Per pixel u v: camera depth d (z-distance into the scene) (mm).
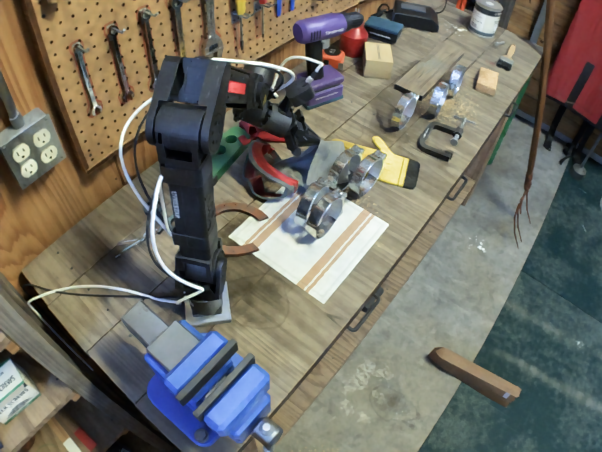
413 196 992
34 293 914
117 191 971
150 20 771
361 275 862
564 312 1813
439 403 1570
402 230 933
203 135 513
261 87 740
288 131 858
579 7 1788
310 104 1150
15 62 608
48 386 744
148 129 521
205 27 900
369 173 1003
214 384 557
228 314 787
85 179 888
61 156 747
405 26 1498
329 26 998
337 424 1519
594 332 1747
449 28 1518
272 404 703
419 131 1132
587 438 1450
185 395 495
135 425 1067
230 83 606
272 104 838
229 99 616
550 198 2240
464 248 2015
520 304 1838
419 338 1736
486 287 1889
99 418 1024
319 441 1479
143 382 712
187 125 511
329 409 1553
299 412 1364
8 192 730
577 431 1472
